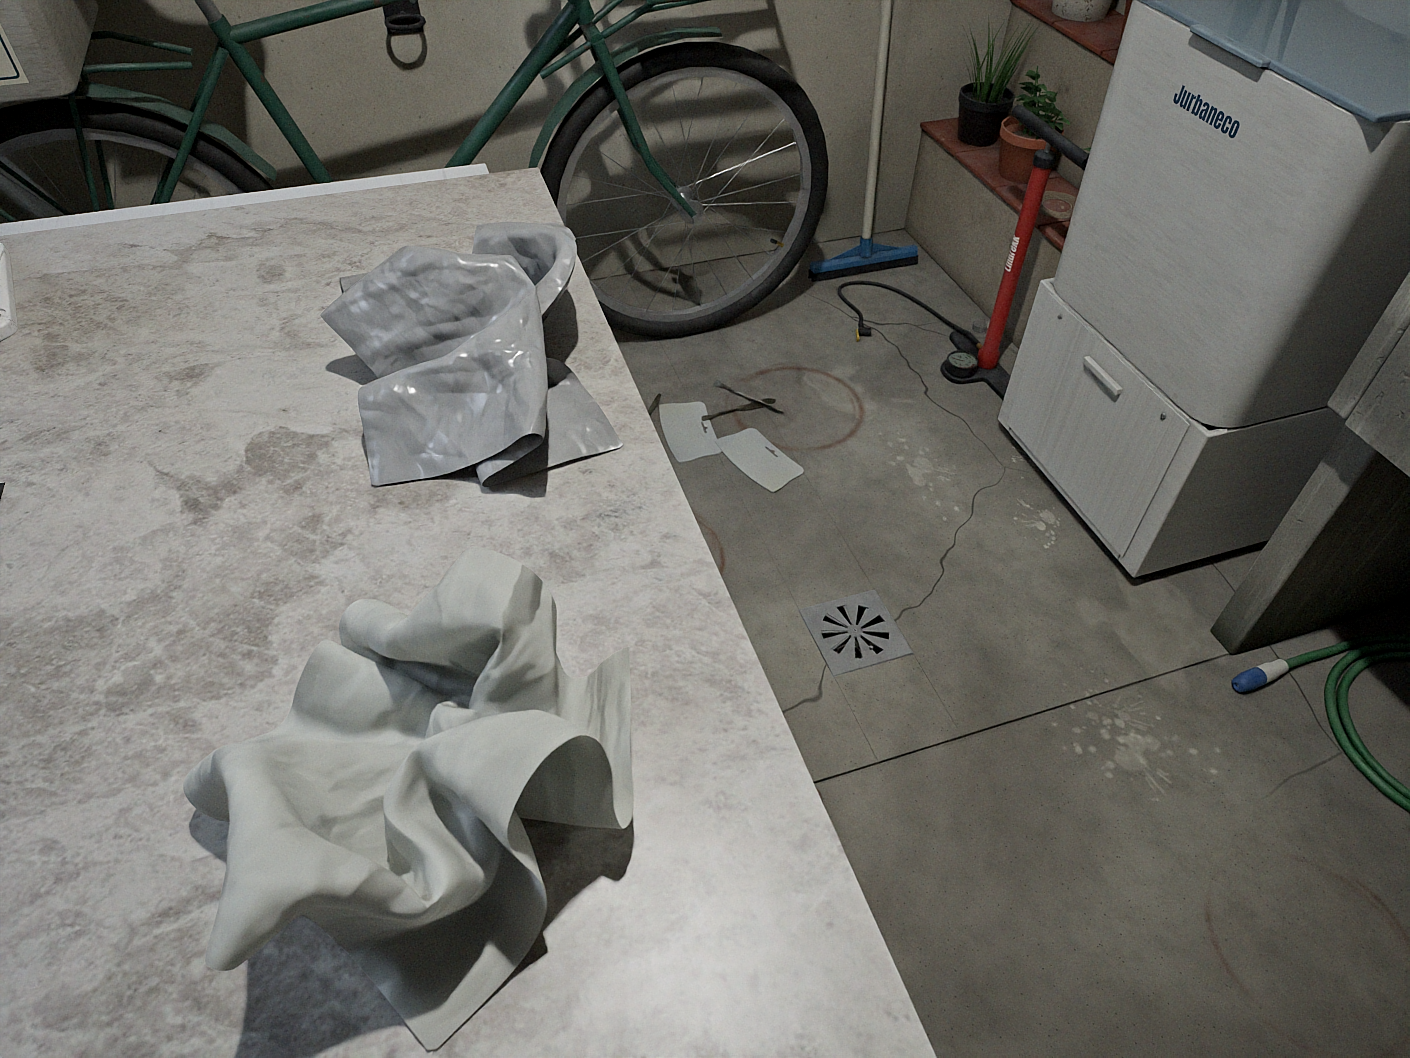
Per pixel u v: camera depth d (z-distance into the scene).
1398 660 1.641
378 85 1.954
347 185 0.952
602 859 0.470
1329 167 1.185
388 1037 0.413
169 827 0.477
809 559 1.783
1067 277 1.708
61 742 0.509
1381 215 1.232
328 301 0.803
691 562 0.607
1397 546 1.549
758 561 1.777
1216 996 1.258
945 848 1.394
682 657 0.556
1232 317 1.377
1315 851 1.402
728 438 2.009
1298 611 1.603
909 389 2.147
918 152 2.483
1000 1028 1.226
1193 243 1.413
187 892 0.455
